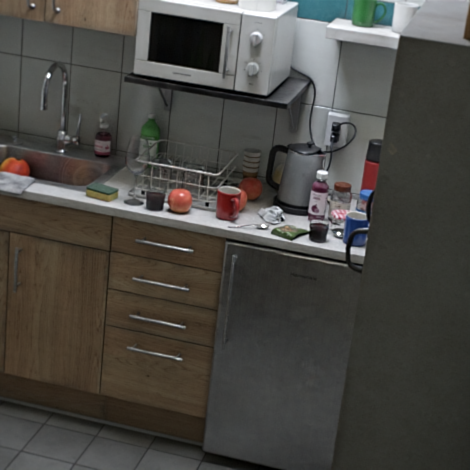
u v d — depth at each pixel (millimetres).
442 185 2225
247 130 4160
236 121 4160
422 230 2263
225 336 3778
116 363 4008
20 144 4295
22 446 3971
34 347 4068
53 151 4266
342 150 4099
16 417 4149
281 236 3686
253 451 3942
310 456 3895
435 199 2237
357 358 2385
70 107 4299
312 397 3821
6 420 4119
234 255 3685
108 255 3881
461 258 2262
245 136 4170
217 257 3786
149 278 3871
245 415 3905
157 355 3908
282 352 3795
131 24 3841
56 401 4197
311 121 4092
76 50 4221
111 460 3951
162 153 4147
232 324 3806
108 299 3935
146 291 3890
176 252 3816
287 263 3689
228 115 4160
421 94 2178
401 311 2328
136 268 3871
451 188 2222
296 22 3992
